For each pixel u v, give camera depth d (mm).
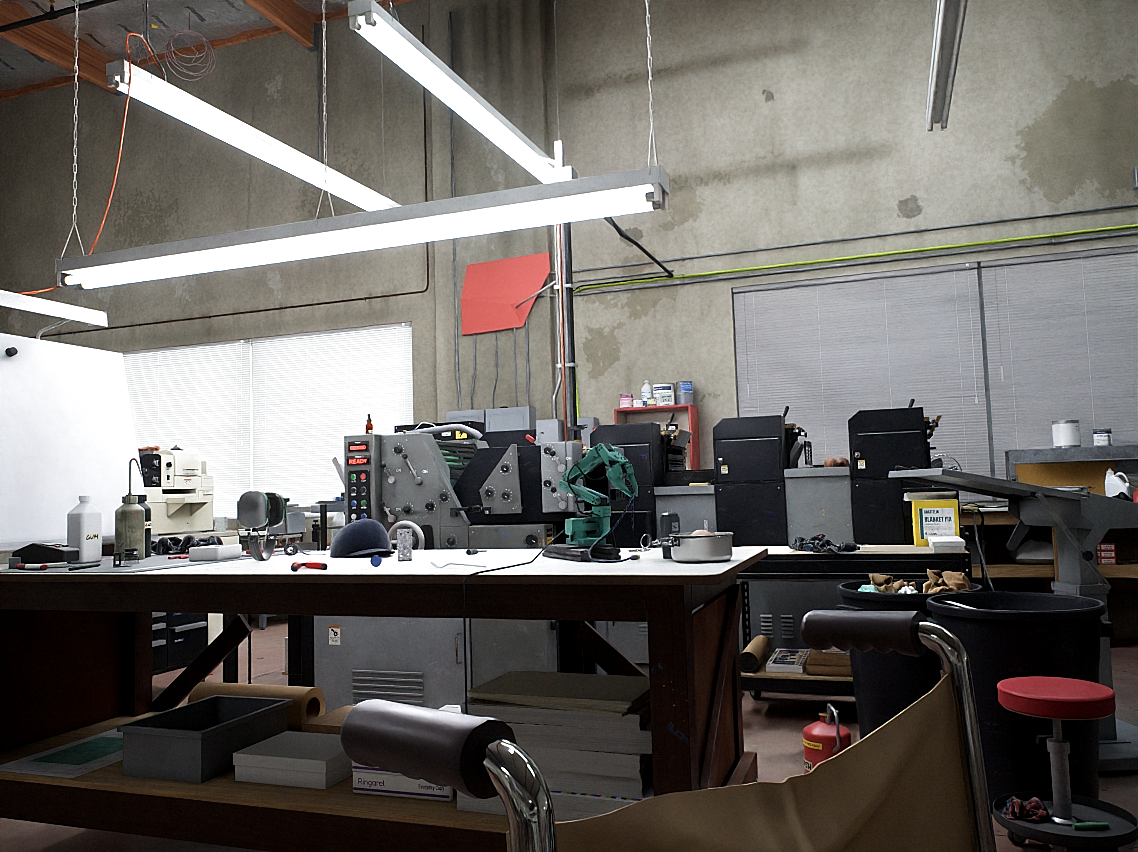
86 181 9655
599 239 7628
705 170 7351
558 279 4762
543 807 414
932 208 6741
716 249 7281
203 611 2379
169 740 2480
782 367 7079
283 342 8695
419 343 8157
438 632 3811
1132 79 6342
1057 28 6525
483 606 2107
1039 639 2898
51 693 2993
